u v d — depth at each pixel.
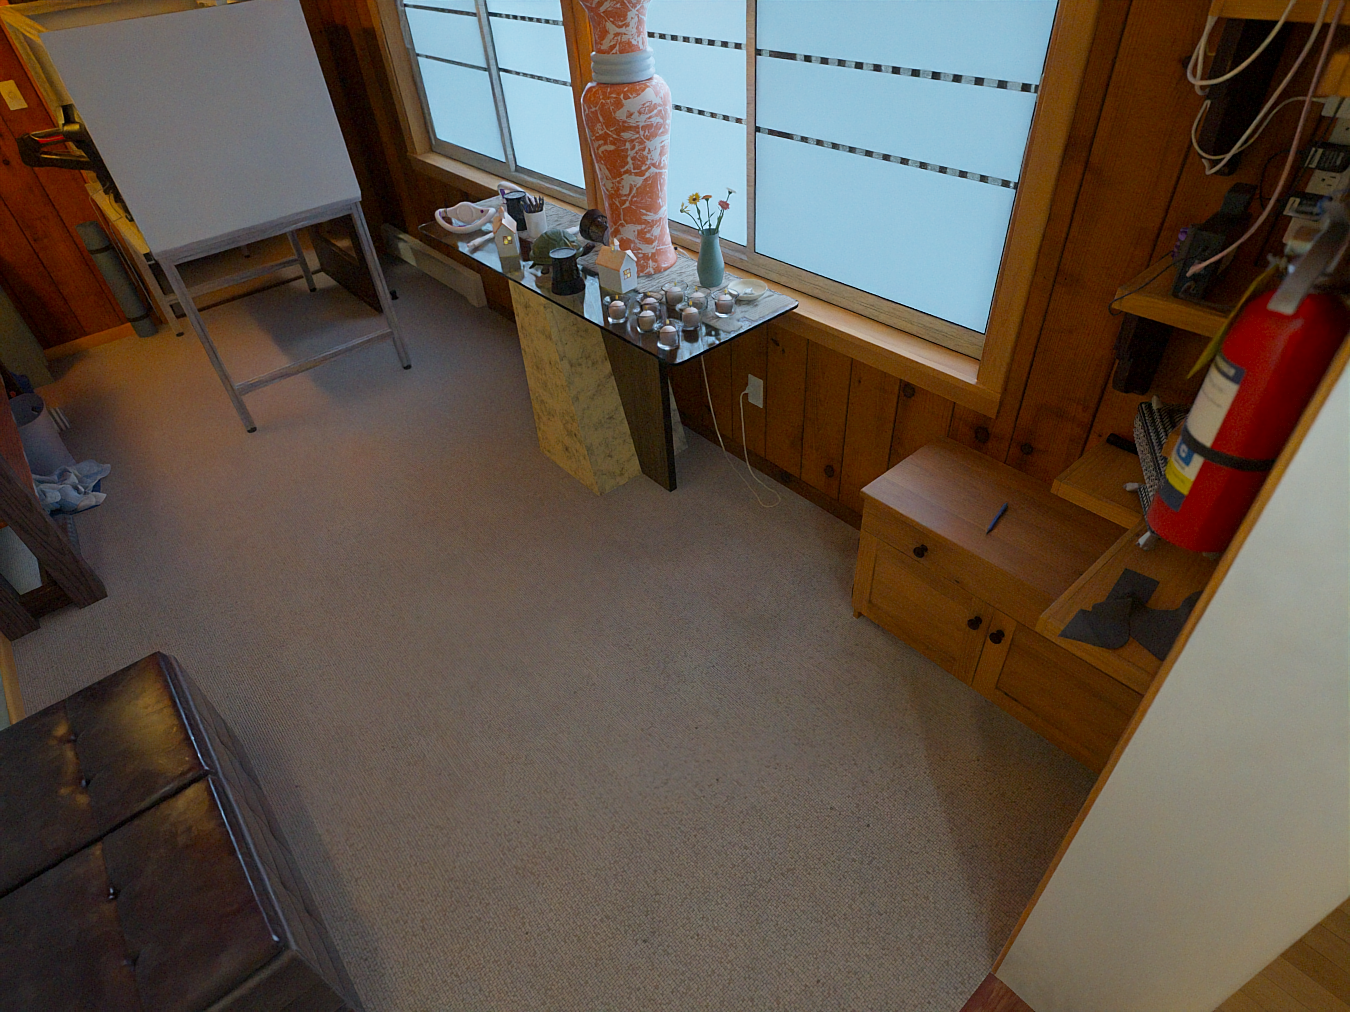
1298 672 0.803
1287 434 0.845
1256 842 0.941
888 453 2.379
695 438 3.131
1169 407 1.514
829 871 1.773
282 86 2.860
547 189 3.377
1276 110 1.231
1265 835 0.926
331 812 1.975
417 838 1.904
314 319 4.262
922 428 2.224
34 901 1.395
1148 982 1.219
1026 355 1.862
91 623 2.562
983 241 1.923
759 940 1.671
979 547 1.813
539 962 1.668
